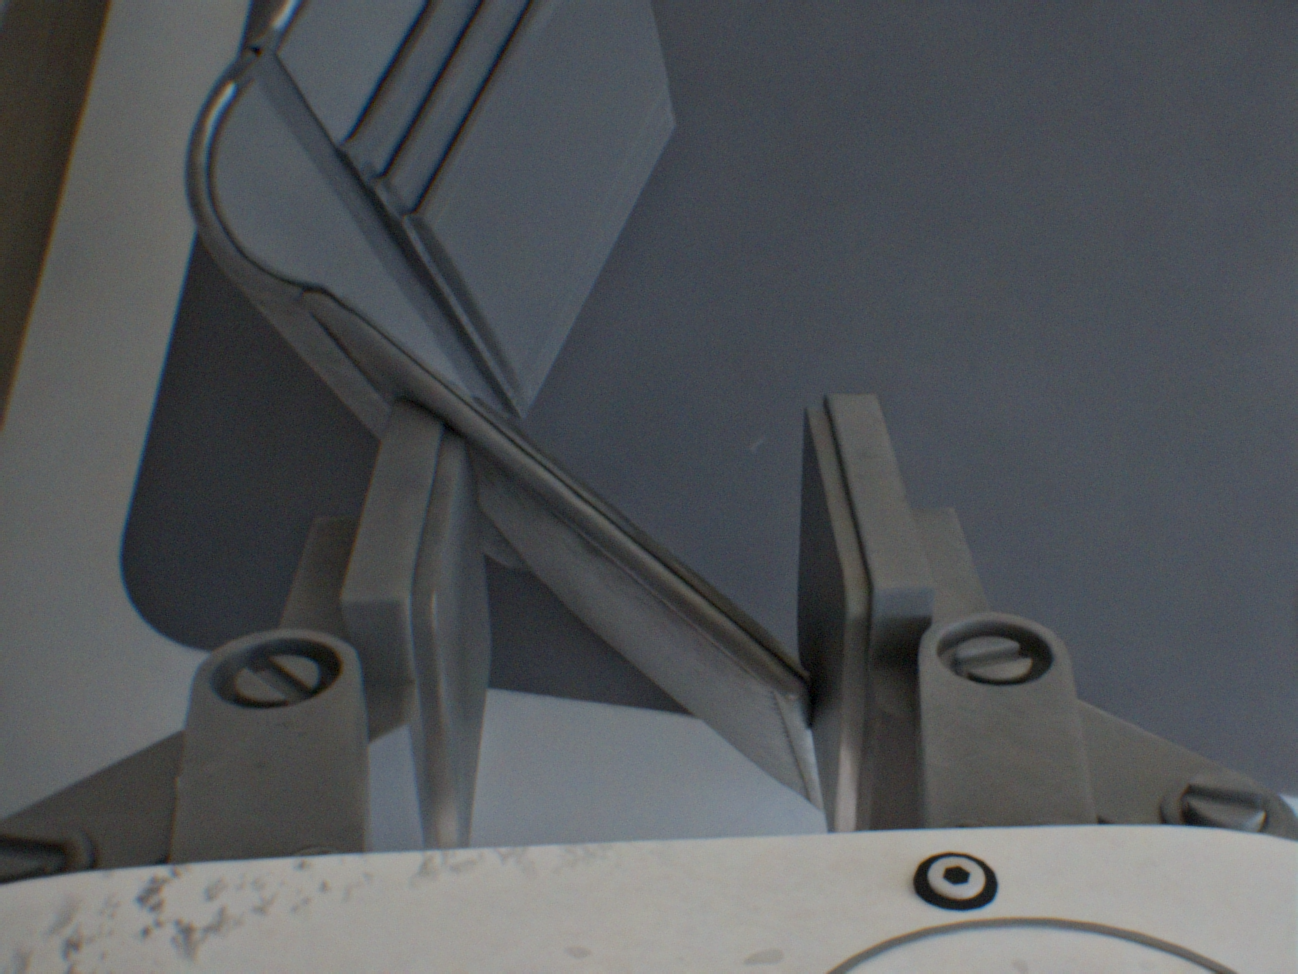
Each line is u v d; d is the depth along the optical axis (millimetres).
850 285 274
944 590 148
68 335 276
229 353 271
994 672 129
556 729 262
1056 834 101
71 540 268
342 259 195
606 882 95
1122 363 271
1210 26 284
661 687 245
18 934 89
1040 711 124
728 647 148
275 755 114
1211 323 272
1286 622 261
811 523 161
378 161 187
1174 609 262
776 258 275
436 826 142
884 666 137
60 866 111
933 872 95
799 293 274
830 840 100
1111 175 278
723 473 267
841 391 270
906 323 272
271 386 270
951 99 281
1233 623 261
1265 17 284
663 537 265
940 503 266
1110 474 267
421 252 205
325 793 111
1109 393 270
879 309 273
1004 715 123
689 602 149
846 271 274
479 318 227
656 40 247
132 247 280
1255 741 257
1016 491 266
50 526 269
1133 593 262
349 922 90
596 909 92
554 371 271
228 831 108
